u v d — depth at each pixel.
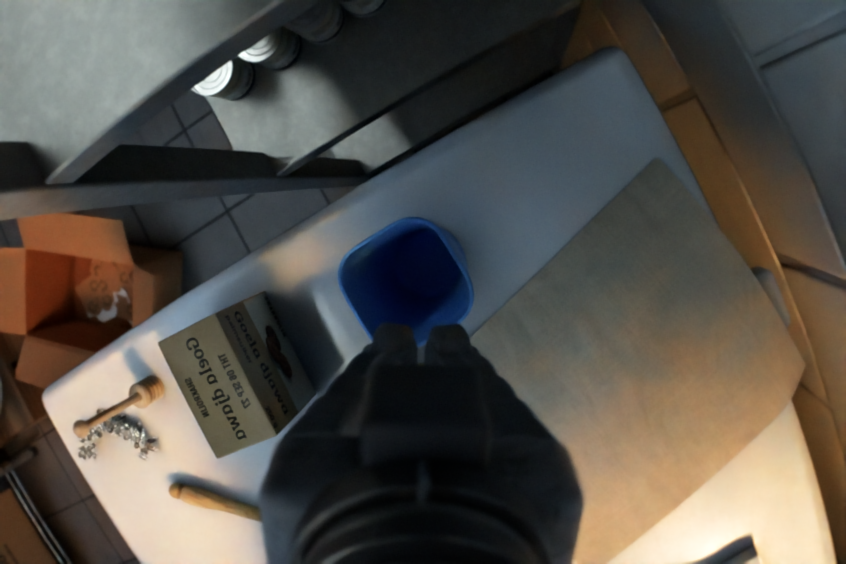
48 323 1.373
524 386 0.462
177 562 0.532
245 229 1.386
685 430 0.448
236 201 1.381
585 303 0.448
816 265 0.544
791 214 0.553
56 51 0.336
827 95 0.362
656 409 0.450
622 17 0.764
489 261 0.455
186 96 1.368
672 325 0.441
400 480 0.155
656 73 0.766
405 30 0.696
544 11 0.671
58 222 1.195
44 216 1.194
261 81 0.727
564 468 0.179
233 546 0.519
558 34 0.934
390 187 0.459
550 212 0.445
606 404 0.455
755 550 0.442
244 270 0.484
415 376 0.184
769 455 0.442
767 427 0.439
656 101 0.845
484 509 0.156
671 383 0.446
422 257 0.459
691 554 0.461
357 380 0.259
